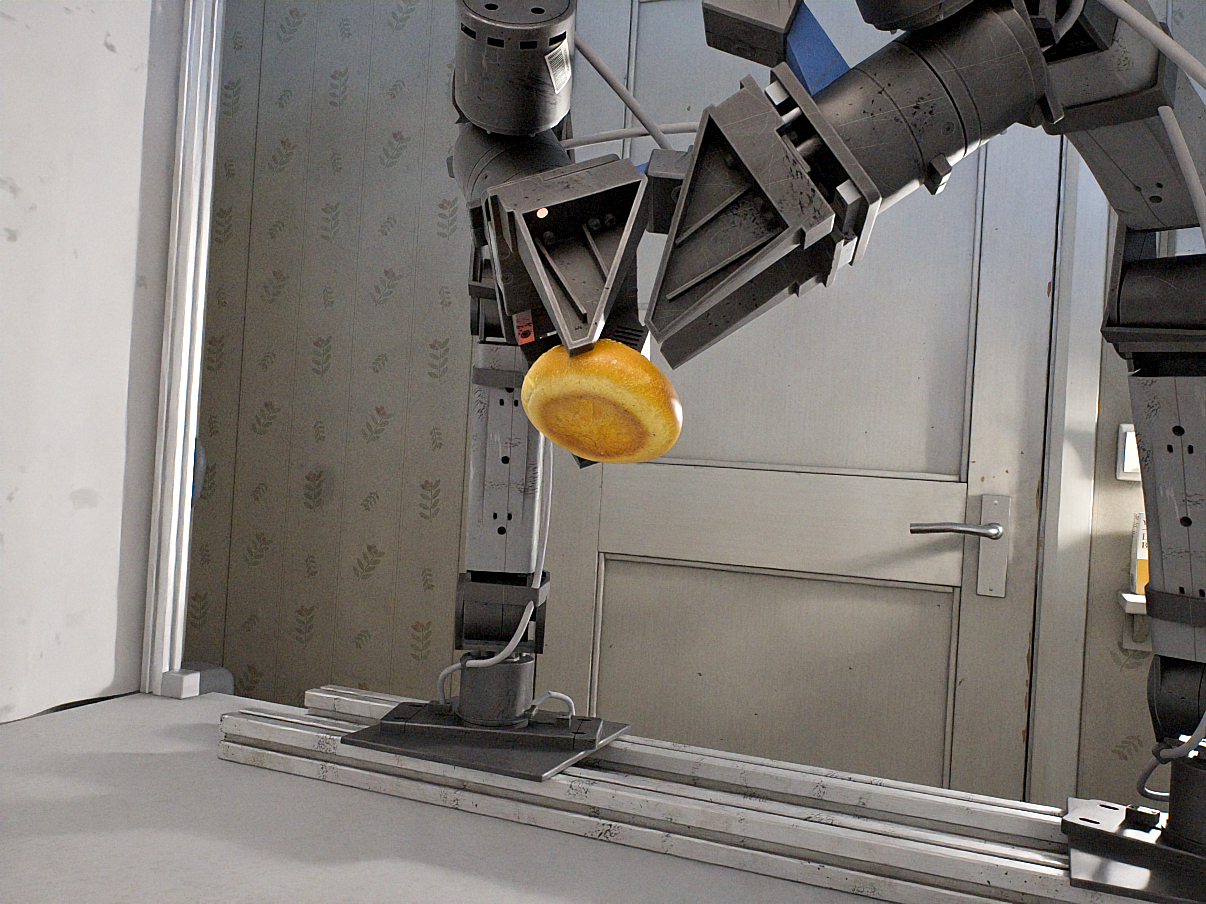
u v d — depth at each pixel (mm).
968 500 1642
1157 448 675
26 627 1061
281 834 793
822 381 1745
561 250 500
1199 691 699
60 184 1076
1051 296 1608
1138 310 656
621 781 841
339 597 2065
